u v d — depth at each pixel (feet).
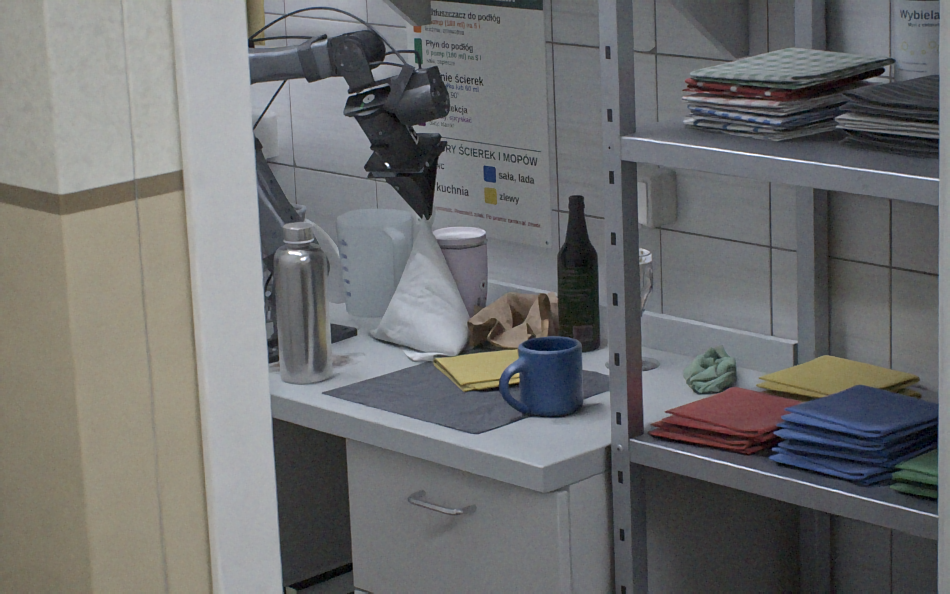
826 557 11.148
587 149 11.824
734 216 11.243
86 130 5.242
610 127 9.811
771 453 9.827
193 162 5.407
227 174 5.478
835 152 9.287
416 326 11.692
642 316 11.650
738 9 10.895
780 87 9.484
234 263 5.528
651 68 11.426
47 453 5.455
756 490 9.645
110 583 5.460
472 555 10.543
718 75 9.667
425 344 11.653
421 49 12.505
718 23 10.814
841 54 10.023
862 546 11.086
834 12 10.613
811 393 10.315
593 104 11.736
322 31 13.037
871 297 10.774
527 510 10.239
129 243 5.363
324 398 11.068
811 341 10.873
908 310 10.643
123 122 5.306
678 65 11.305
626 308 9.960
